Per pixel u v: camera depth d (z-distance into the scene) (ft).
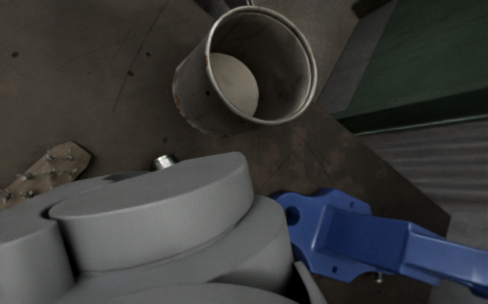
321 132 1.193
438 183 2.517
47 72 0.766
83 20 0.816
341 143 1.241
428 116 2.857
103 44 0.835
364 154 1.301
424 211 1.471
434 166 2.589
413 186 1.446
